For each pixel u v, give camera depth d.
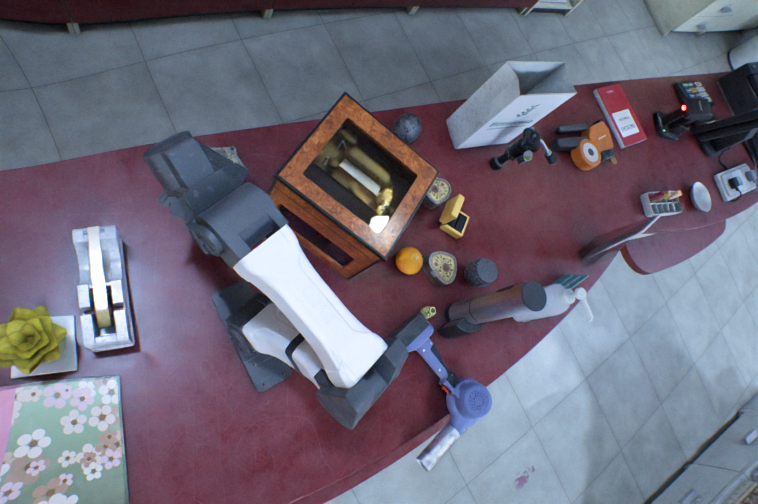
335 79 2.315
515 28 3.007
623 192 1.449
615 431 2.477
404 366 0.990
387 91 2.431
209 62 2.058
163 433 0.773
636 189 1.482
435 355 0.962
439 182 1.117
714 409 2.887
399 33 2.572
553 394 2.366
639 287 2.851
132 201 0.850
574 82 3.115
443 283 1.048
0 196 0.757
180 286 0.848
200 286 0.863
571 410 2.388
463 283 1.109
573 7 3.191
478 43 2.818
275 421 0.856
